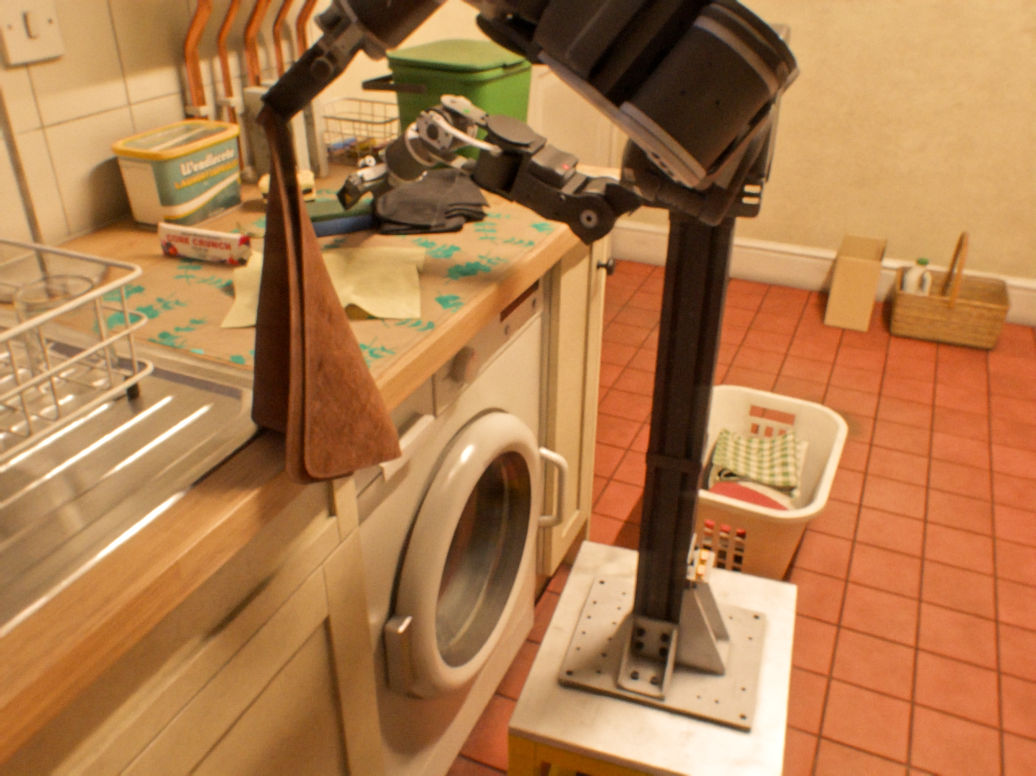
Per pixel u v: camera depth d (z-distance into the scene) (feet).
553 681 3.679
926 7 9.345
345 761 3.598
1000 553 6.783
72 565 2.122
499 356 4.427
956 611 6.253
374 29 1.959
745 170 2.133
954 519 7.140
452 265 3.826
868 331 10.137
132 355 2.770
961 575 6.561
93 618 1.988
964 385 9.057
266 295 2.409
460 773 5.074
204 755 2.708
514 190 3.565
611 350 9.680
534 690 3.637
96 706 2.239
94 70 4.012
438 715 4.688
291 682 3.092
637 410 8.583
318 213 4.076
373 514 3.546
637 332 10.074
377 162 5.228
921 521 7.116
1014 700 5.557
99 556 2.158
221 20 4.658
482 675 5.240
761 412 8.568
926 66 9.590
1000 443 8.120
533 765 3.555
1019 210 9.858
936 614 6.209
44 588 2.052
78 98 3.966
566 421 5.371
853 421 8.437
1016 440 8.166
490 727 5.352
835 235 10.793
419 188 4.426
